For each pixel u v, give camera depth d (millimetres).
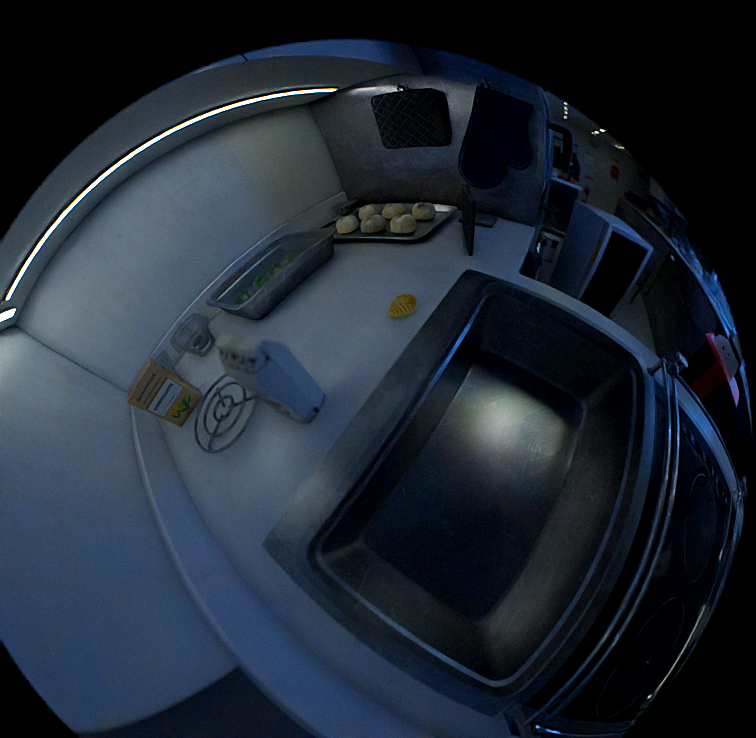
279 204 416
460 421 350
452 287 280
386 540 325
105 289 235
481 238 313
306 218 498
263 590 219
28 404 93
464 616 245
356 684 151
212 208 305
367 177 413
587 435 243
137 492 218
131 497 201
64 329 191
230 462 295
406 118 158
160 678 64
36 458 87
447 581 275
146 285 315
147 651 76
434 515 316
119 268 235
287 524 236
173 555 180
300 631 190
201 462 318
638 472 115
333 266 399
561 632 108
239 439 303
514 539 263
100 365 314
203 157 175
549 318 228
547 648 108
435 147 228
